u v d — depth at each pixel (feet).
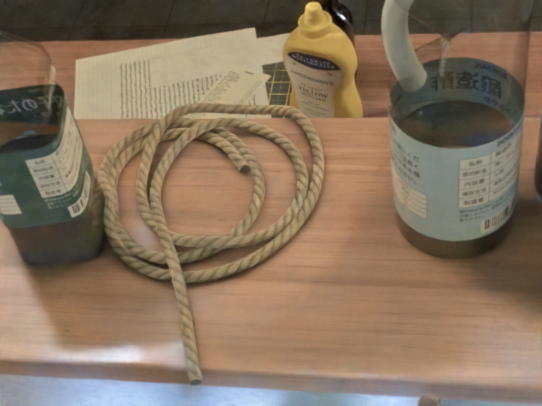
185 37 9.182
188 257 2.769
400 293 2.613
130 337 2.641
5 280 2.846
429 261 2.672
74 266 2.845
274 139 3.057
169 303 2.701
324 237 2.784
